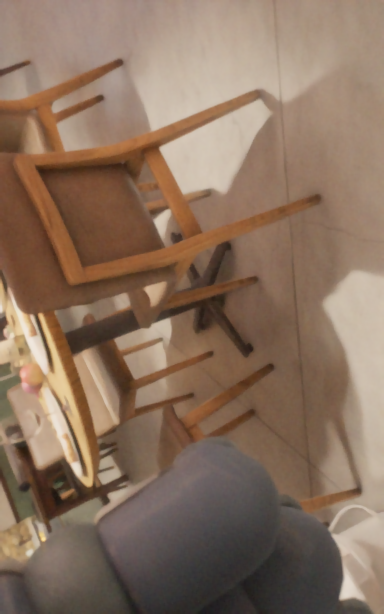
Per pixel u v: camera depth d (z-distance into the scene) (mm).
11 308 2307
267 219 1586
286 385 2189
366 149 1425
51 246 1403
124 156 1621
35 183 1434
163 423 2075
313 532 70
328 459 2106
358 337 1705
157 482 61
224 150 2000
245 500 59
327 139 1533
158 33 2125
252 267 2106
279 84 1630
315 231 1710
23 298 1320
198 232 1582
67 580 55
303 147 1628
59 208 1465
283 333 2075
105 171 1606
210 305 2380
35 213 1420
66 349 1738
